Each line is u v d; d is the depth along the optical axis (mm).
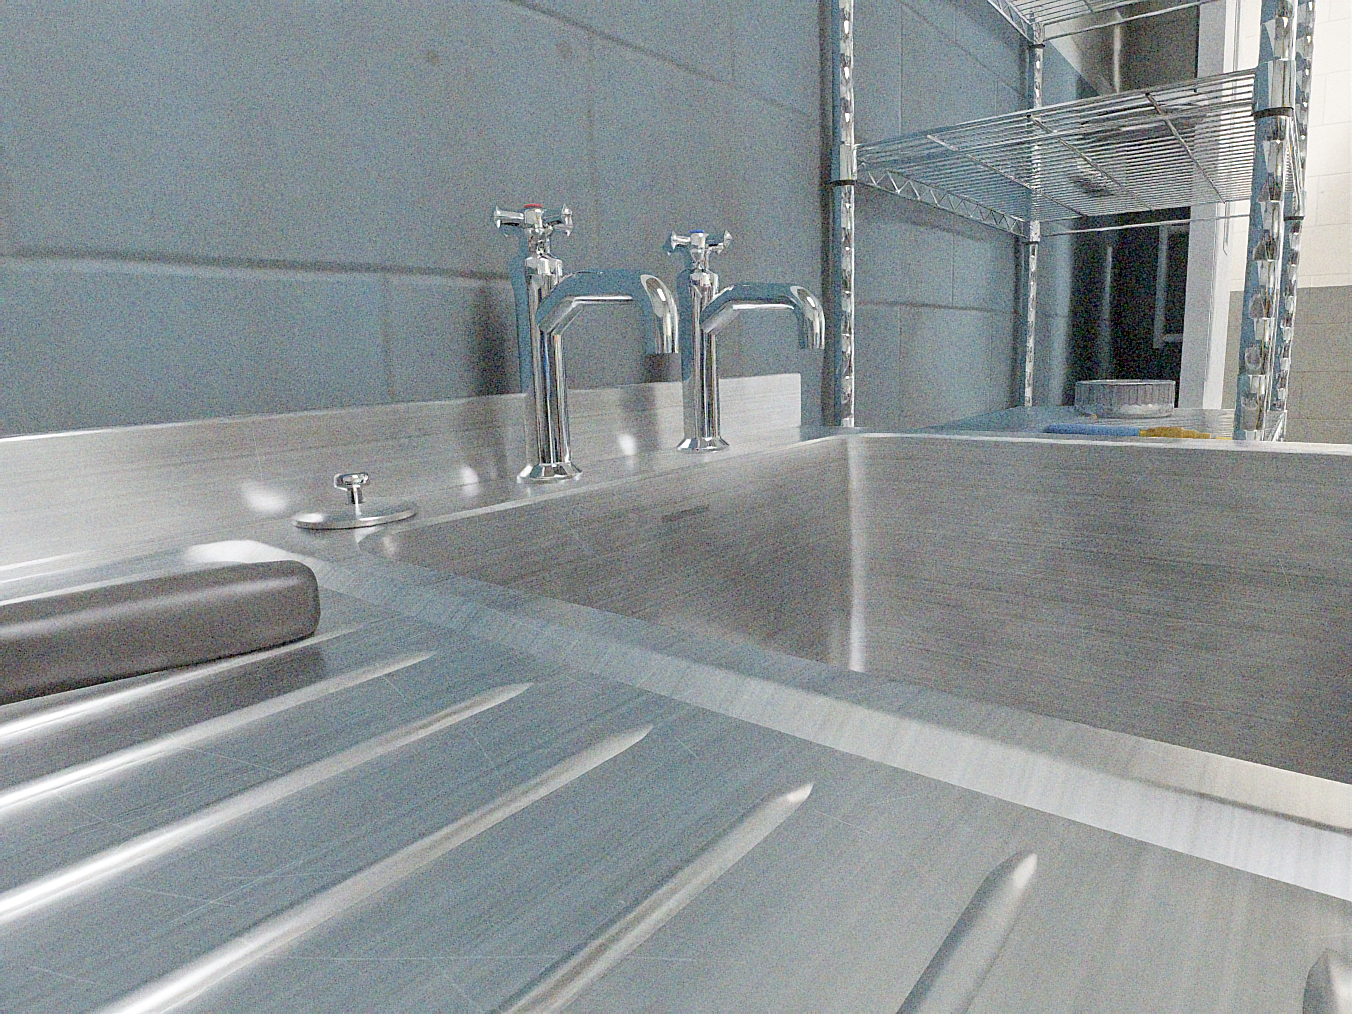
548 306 522
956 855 140
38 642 208
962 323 1327
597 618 258
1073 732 169
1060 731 170
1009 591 737
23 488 360
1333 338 3233
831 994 110
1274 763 617
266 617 246
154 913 130
